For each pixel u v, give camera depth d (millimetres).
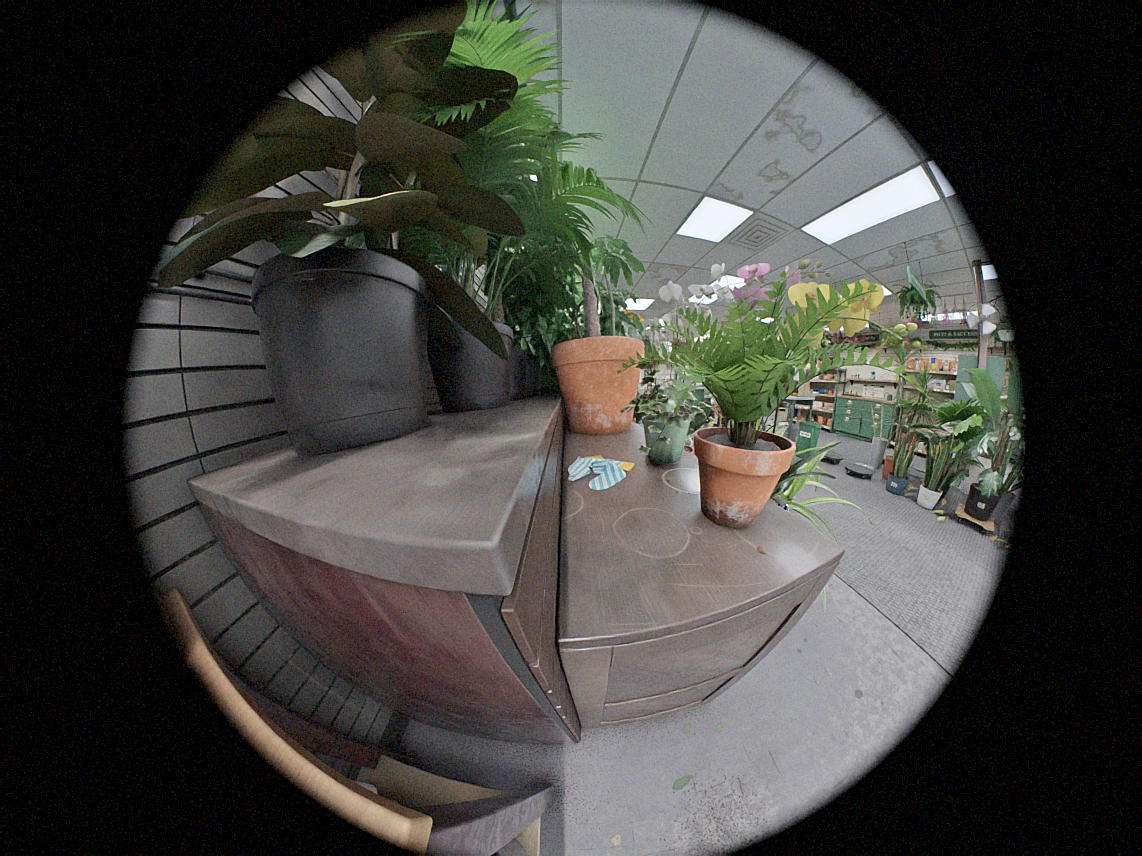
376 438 223
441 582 63
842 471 1524
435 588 64
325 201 92
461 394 570
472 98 121
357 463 141
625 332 1184
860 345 2980
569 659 167
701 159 709
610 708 253
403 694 145
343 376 174
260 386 191
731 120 377
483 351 561
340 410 180
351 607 79
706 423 4652
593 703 233
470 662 90
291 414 147
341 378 173
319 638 110
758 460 223
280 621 122
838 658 270
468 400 583
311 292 121
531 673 95
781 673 343
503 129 242
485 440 199
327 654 129
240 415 153
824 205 646
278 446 233
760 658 243
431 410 845
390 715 240
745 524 273
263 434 201
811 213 788
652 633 161
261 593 100
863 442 2159
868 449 1863
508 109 177
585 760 247
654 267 2311
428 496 89
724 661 225
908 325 126
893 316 1568
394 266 186
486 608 73
